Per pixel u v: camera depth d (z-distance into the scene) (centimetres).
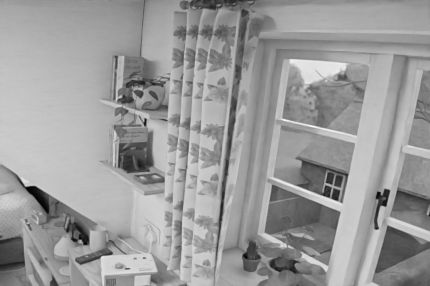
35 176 171.7
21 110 160.7
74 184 183.4
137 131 173.1
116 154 172.2
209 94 118.2
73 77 169.6
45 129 168.8
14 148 163.2
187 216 132.7
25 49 154.9
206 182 123.7
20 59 154.9
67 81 168.6
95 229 189.6
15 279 278.9
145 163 179.8
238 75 120.2
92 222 237.2
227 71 117.1
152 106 148.8
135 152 172.4
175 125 138.3
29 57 156.7
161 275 170.5
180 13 128.6
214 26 112.7
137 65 166.4
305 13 106.3
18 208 280.8
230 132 124.4
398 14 85.3
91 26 167.7
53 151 173.5
